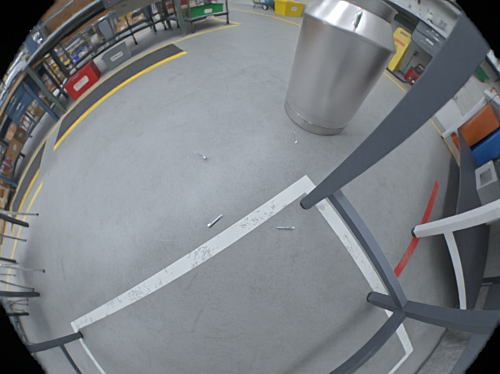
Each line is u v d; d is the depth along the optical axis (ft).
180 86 2.453
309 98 1.635
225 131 2.071
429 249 1.562
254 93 2.368
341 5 0.586
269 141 2.035
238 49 3.046
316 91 1.490
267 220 1.700
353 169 0.813
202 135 2.043
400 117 0.409
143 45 3.800
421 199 1.858
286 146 2.019
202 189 1.790
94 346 0.829
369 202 1.805
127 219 1.624
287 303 1.410
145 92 2.443
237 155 1.949
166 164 1.885
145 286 1.378
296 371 1.075
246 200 1.765
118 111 2.284
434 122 2.848
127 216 1.637
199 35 3.631
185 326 1.263
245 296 1.429
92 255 1.406
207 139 2.021
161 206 1.704
